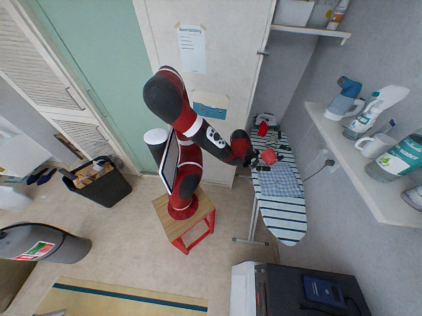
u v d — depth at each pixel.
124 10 0.675
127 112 1.134
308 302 0.468
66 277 1.141
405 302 0.422
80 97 1.003
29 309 1.016
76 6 0.684
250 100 0.892
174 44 0.729
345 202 0.667
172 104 0.370
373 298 0.505
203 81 0.852
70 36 0.781
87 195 1.252
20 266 1.081
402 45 0.515
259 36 0.661
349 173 0.459
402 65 0.508
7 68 0.900
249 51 0.709
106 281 1.145
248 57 0.728
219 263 1.279
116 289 1.114
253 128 1.336
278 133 1.236
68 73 0.897
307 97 1.129
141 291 1.116
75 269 1.182
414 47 0.479
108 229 1.405
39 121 1.525
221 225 1.507
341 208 0.685
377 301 0.492
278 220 0.732
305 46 1.112
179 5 0.619
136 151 1.517
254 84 0.816
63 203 1.548
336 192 0.727
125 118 1.184
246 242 1.412
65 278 1.137
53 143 1.672
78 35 0.774
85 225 1.415
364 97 0.639
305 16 0.769
